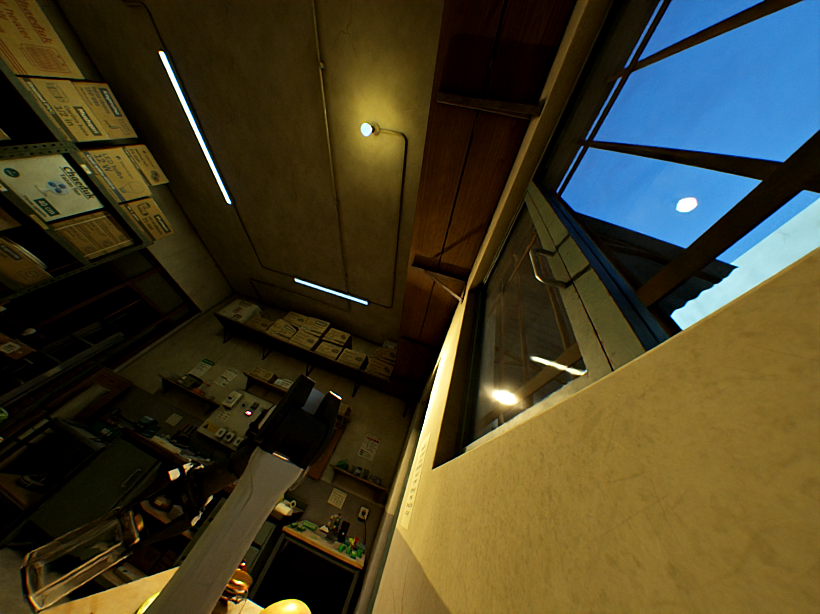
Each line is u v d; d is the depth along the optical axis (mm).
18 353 1645
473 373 633
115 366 2559
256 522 221
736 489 55
